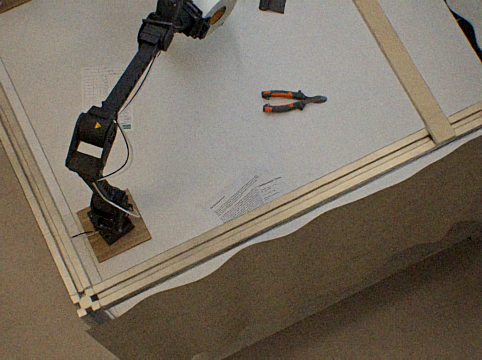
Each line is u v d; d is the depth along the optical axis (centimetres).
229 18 286.5
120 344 181.9
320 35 284.9
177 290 161.5
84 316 158.0
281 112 277.9
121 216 254.4
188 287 161.7
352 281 257.1
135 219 267.6
